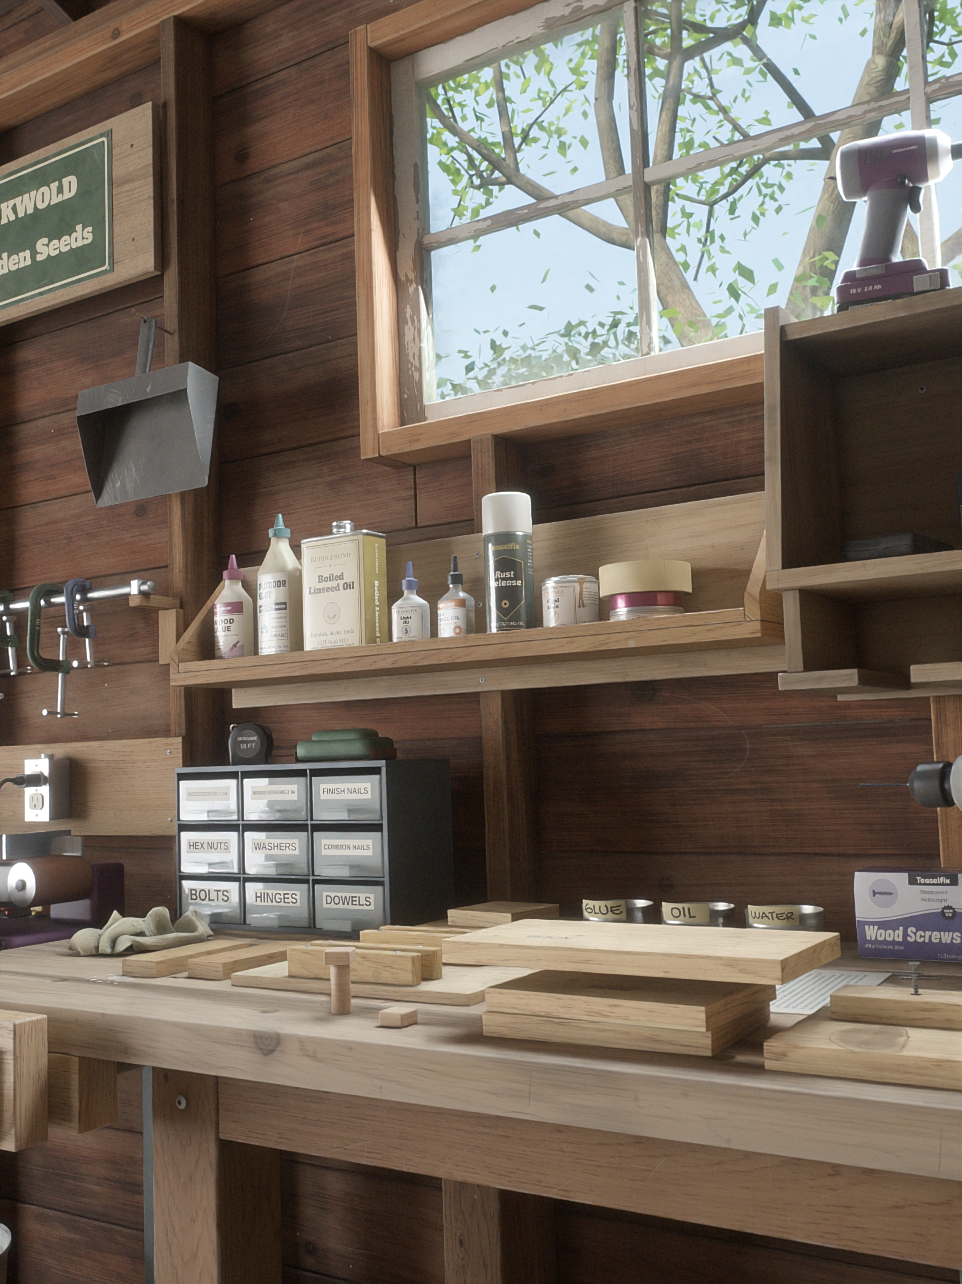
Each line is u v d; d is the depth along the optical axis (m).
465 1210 1.615
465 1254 1.612
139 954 1.580
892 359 1.433
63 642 2.184
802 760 1.614
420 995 1.205
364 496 2.018
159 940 1.590
